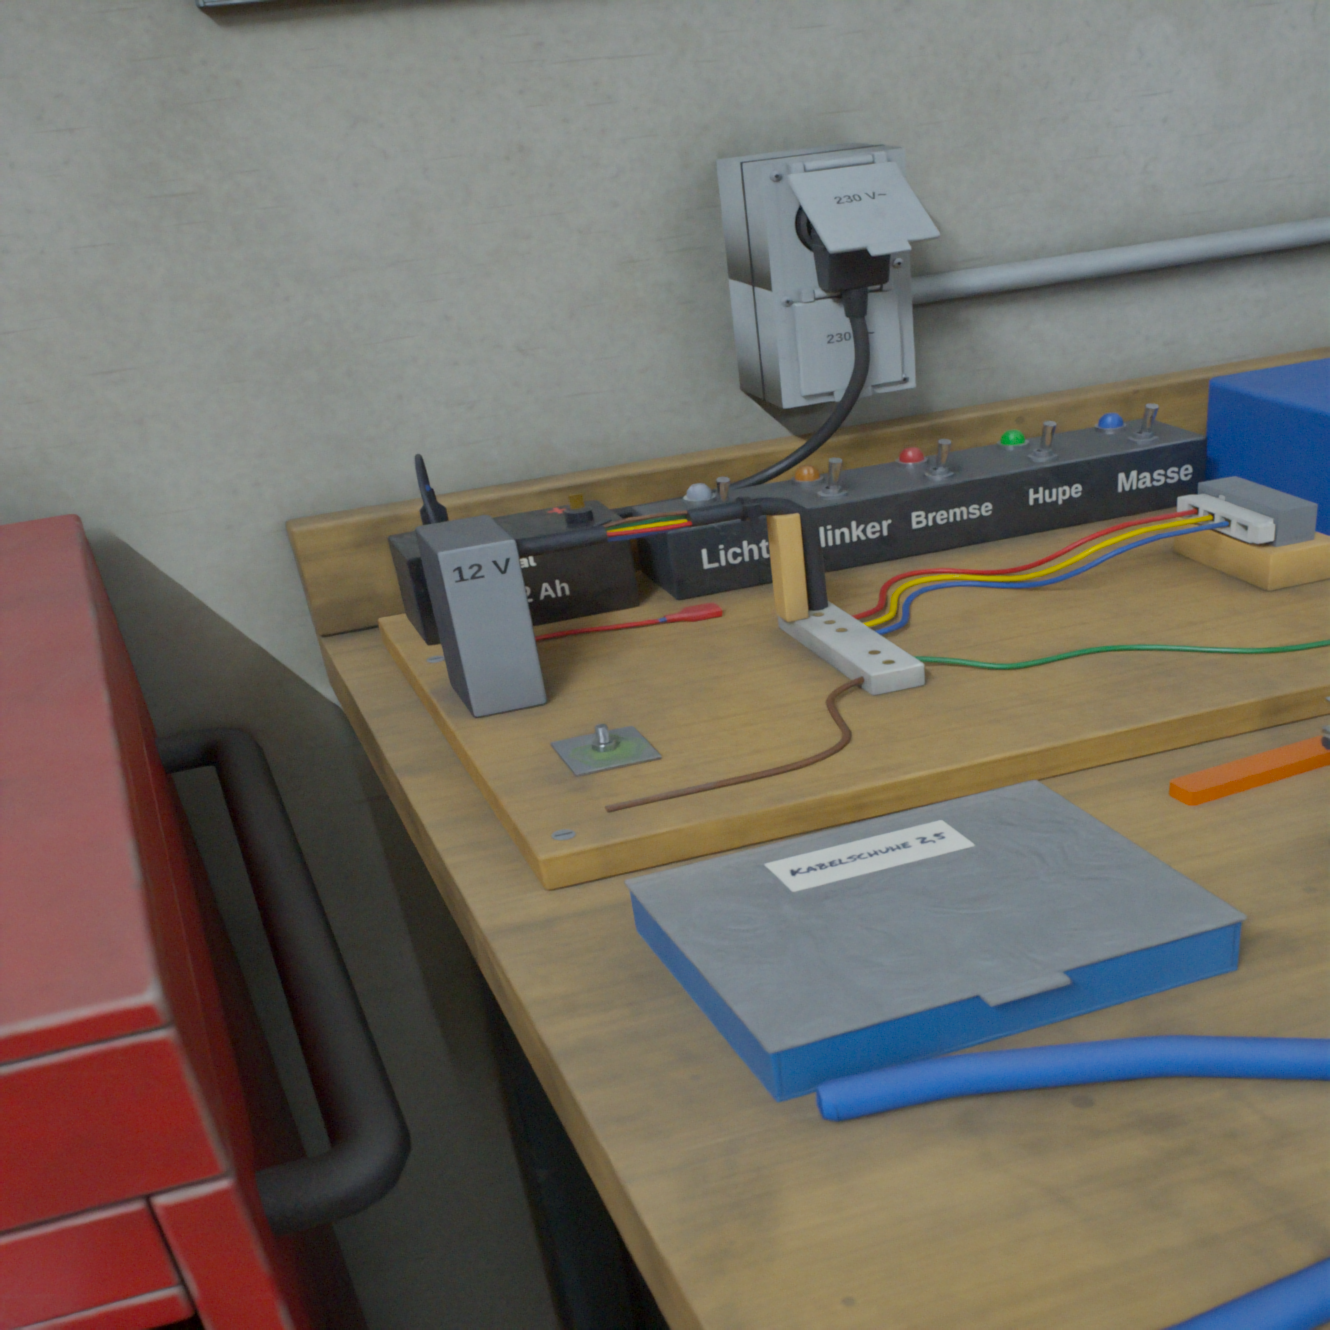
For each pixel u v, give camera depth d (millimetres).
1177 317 869
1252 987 462
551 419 792
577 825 557
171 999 372
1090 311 851
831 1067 434
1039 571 720
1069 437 815
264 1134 570
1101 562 698
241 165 693
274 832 645
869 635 665
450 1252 1054
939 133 779
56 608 603
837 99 756
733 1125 427
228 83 676
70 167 674
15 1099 355
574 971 502
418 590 712
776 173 710
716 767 589
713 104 740
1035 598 714
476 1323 1095
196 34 663
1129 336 866
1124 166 816
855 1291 369
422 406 769
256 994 908
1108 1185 394
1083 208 821
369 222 720
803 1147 417
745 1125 427
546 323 767
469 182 725
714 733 616
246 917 881
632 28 713
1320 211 863
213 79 673
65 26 648
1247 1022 448
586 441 803
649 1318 985
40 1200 370
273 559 785
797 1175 407
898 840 516
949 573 754
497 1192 1040
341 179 708
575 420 796
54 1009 351
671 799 569
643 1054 459
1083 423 864
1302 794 563
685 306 784
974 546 785
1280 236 842
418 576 708
